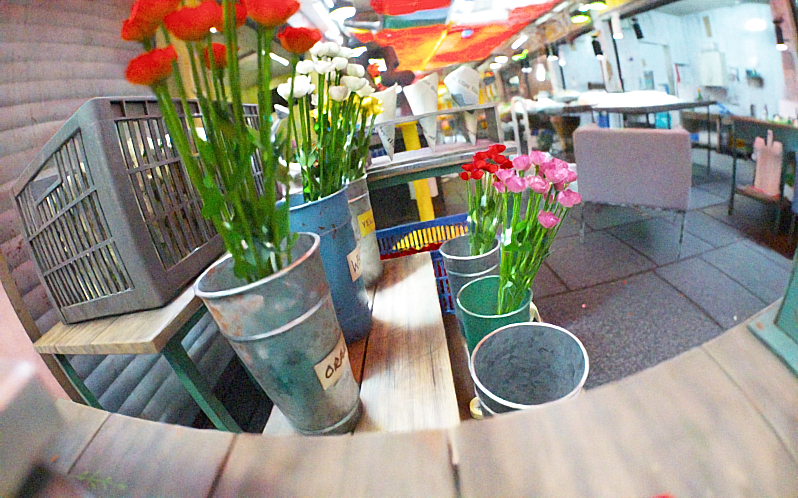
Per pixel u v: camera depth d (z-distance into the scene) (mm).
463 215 1334
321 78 406
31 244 299
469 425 144
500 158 676
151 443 156
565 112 3952
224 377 1259
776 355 81
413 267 845
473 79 767
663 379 121
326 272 517
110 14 644
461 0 3214
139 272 305
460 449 132
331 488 124
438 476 121
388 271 858
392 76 1862
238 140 203
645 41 3458
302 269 300
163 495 117
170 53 126
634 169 1291
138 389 770
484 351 440
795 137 687
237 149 234
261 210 256
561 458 110
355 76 451
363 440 150
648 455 90
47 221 279
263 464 141
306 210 466
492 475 114
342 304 551
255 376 331
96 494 105
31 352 345
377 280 810
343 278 537
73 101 582
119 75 778
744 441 62
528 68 4958
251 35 3298
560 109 3994
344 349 380
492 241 786
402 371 493
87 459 132
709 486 58
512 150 811
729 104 2804
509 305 598
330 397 356
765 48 1462
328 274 520
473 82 772
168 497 116
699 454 74
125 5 709
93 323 351
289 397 334
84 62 594
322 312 332
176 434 165
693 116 3544
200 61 141
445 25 4304
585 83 5824
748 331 111
